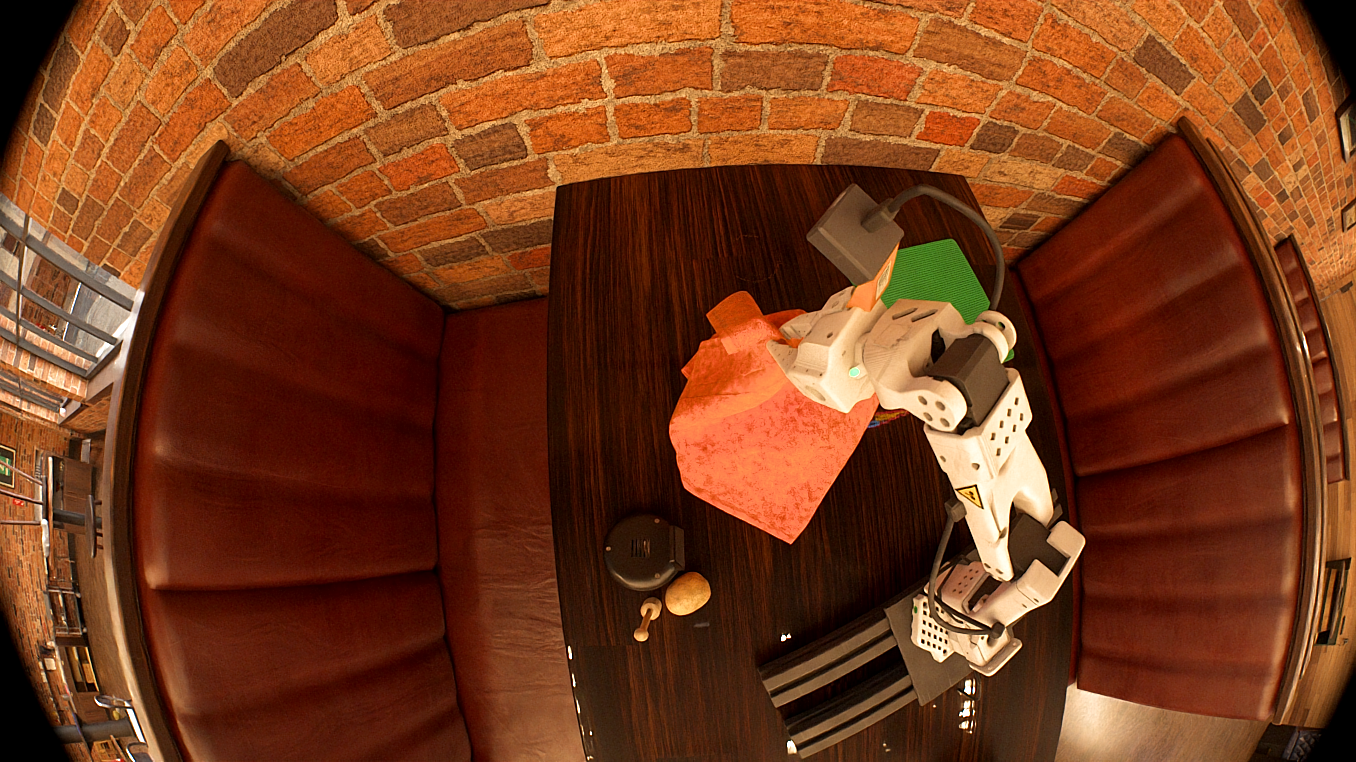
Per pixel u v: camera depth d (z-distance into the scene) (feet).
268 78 0.744
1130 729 2.356
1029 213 2.222
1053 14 0.782
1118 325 1.833
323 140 1.181
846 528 1.427
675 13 1.087
